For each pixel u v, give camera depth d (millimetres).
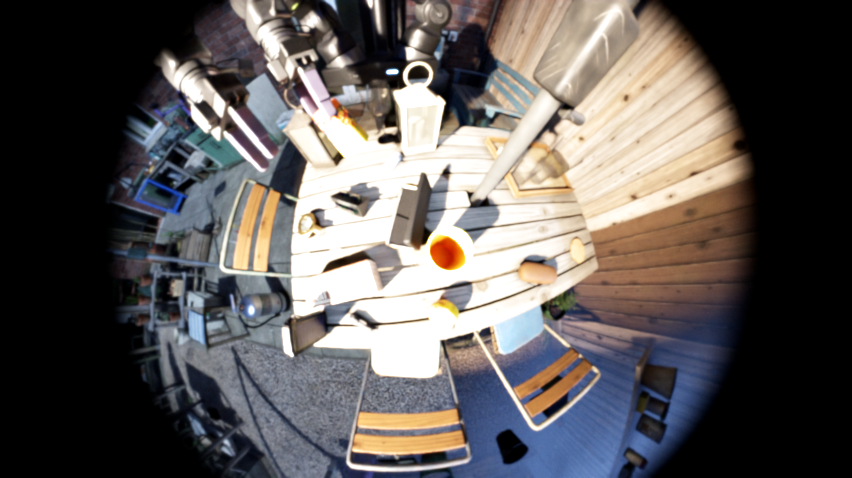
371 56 313
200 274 631
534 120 155
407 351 494
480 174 466
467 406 779
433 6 142
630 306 377
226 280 740
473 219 417
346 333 296
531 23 410
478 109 1083
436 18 182
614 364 359
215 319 510
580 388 516
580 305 750
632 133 286
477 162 481
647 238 319
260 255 354
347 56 252
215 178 1013
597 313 589
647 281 308
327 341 280
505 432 633
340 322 302
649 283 297
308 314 239
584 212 727
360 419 245
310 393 630
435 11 160
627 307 395
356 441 172
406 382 814
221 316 587
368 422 241
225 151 828
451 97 1453
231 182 1047
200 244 620
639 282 352
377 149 457
